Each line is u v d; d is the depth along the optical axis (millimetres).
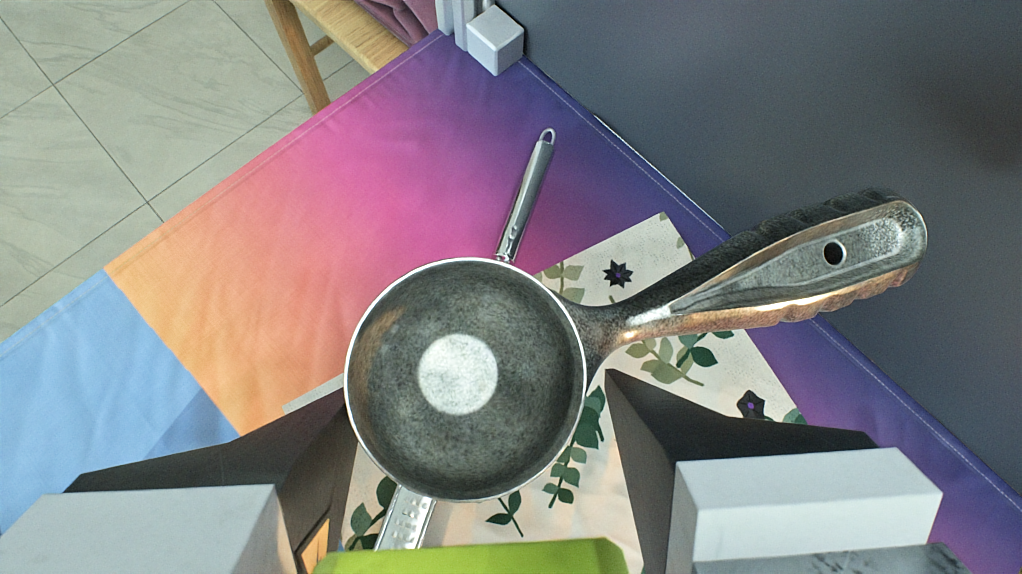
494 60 387
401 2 721
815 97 254
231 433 320
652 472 109
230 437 320
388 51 776
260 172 372
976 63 196
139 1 1352
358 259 356
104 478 98
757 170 313
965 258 251
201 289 346
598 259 361
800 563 86
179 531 83
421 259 357
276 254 355
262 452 106
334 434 125
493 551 63
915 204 252
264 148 1238
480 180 376
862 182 266
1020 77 188
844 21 221
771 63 259
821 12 226
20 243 1149
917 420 337
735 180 332
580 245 364
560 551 63
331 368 334
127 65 1294
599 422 329
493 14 386
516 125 391
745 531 86
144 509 87
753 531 86
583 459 322
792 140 280
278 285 349
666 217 372
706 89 301
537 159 365
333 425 125
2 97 1256
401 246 360
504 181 377
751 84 276
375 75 399
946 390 315
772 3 239
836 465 92
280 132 1252
